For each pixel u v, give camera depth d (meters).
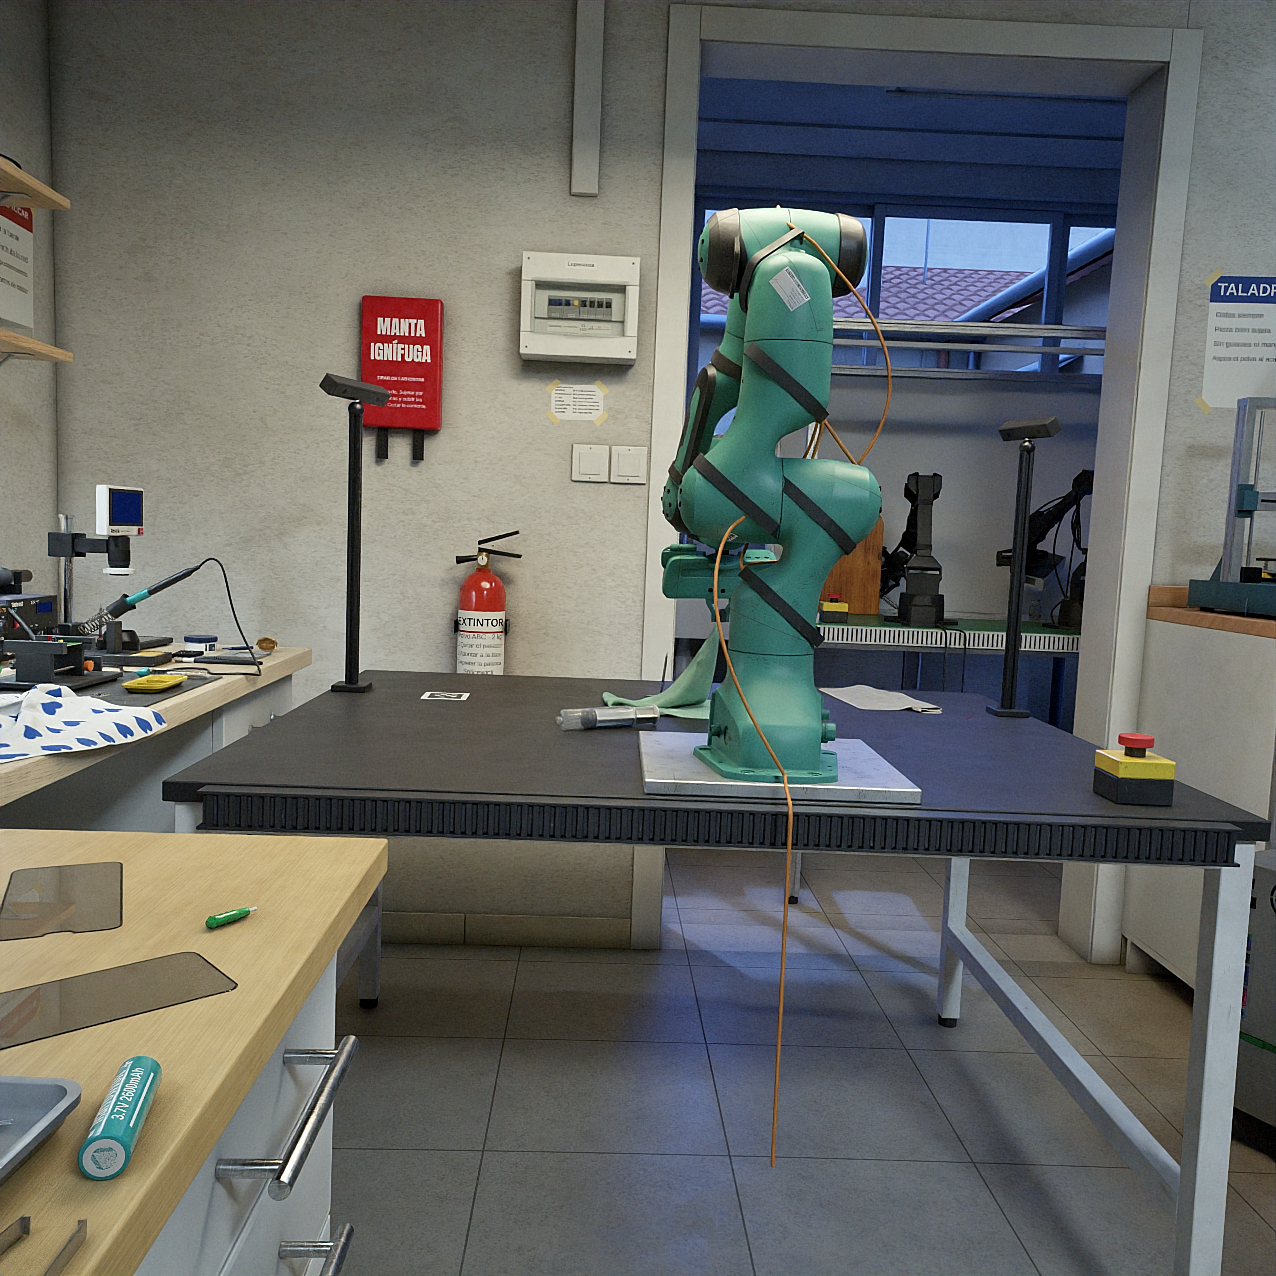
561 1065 2.119
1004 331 2.951
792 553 1.394
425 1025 2.265
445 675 2.270
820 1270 1.564
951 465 3.791
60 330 2.546
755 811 1.263
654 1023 2.315
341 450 2.591
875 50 2.546
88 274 2.536
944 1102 2.044
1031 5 2.548
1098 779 1.410
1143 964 2.711
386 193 2.540
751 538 1.416
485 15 2.511
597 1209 1.679
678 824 1.264
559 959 2.637
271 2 2.494
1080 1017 2.444
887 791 1.308
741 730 1.345
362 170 2.534
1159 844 1.280
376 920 2.298
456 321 2.572
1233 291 2.623
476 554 2.624
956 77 2.668
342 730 1.627
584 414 2.600
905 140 4.269
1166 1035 2.376
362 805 1.258
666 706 1.919
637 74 2.534
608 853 2.703
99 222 2.527
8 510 2.373
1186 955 2.457
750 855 3.565
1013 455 3.788
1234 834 1.277
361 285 2.557
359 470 1.976
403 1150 1.815
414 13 2.506
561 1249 1.584
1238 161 2.596
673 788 1.303
